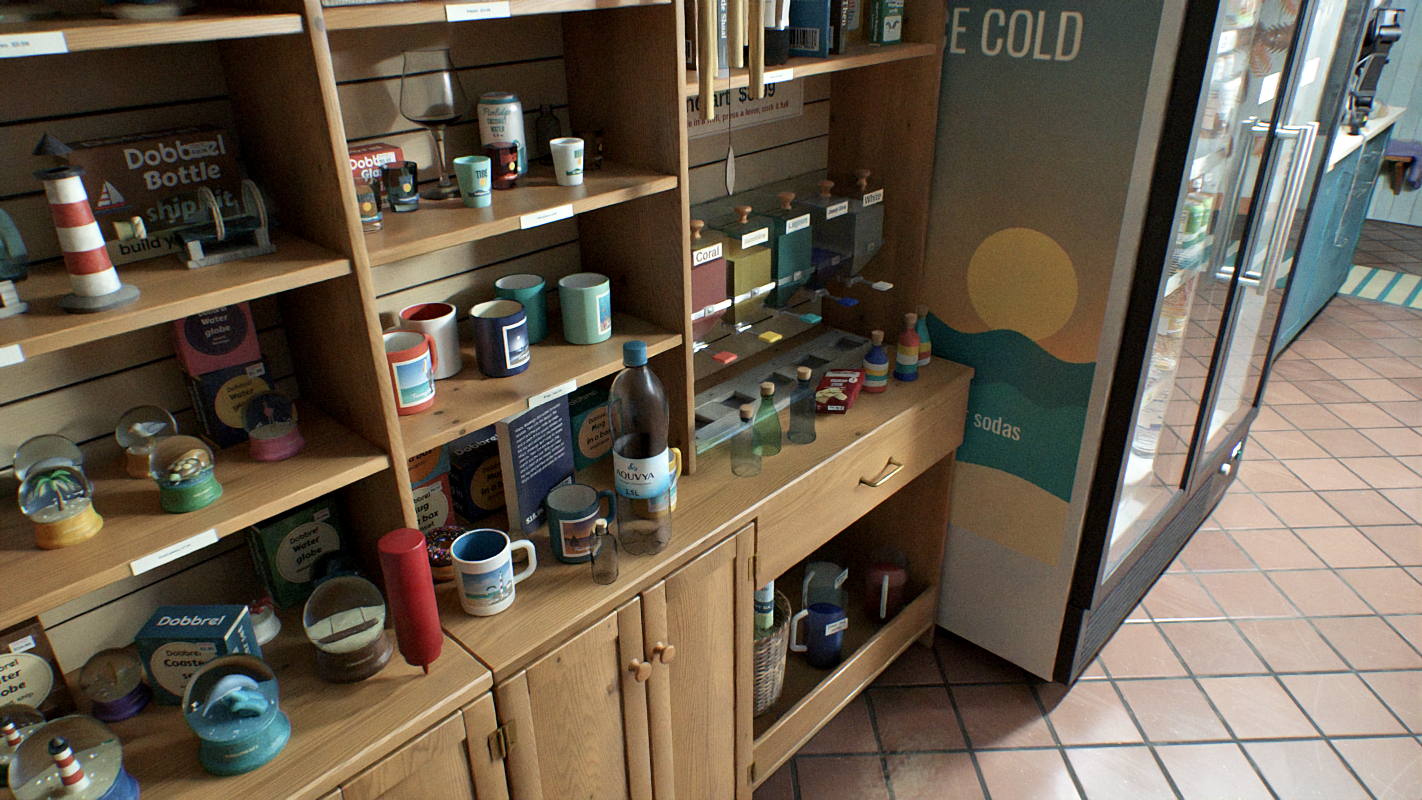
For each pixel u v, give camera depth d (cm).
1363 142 356.8
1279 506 292.9
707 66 124.2
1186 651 234.6
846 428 177.3
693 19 146.4
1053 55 169.6
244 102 111.6
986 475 211.2
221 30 88.8
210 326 113.2
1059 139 174.0
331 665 117.5
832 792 197.7
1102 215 173.2
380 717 112.8
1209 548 273.6
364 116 127.2
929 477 218.2
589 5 118.8
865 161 201.0
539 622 128.1
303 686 117.8
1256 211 207.7
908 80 187.4
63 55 100.7
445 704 115.2
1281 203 203.8
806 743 209.5
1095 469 193.6
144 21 87.5
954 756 205.8
